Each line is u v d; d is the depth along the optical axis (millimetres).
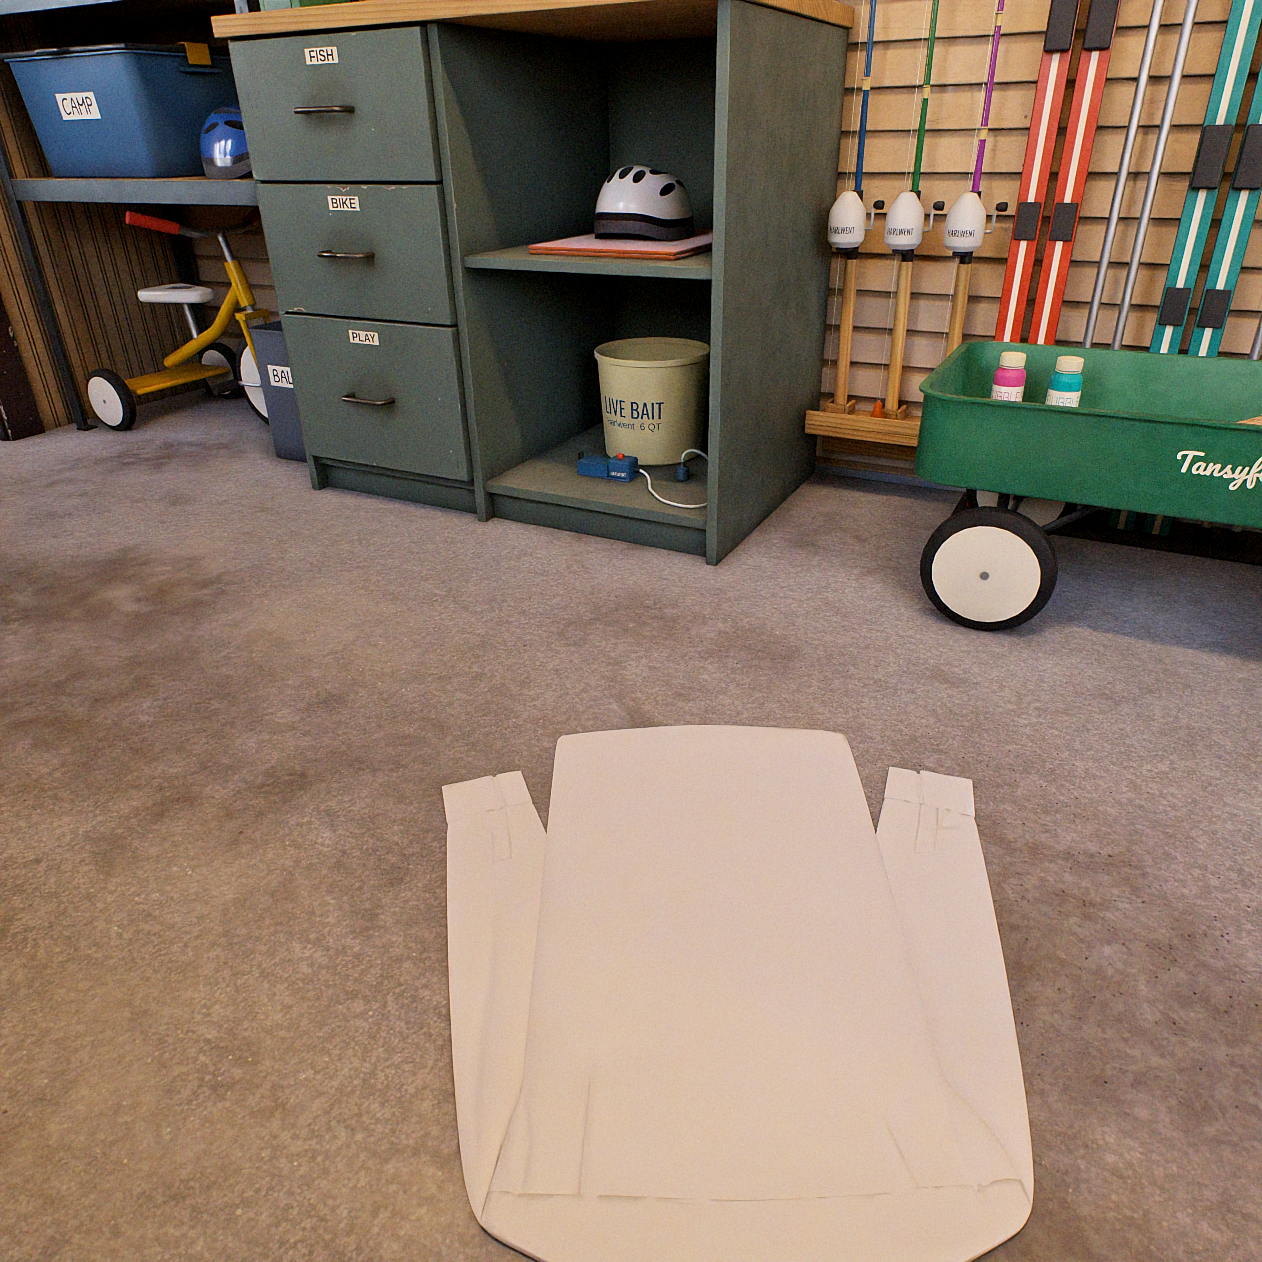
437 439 1771
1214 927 876
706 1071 741
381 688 1283
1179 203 1556
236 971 850
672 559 1653
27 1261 633
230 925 900
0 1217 659
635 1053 757
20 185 2169
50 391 2457
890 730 1172
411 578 1601
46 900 935
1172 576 1555
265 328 2124
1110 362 1515
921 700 1232
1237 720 1178
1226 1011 793
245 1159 693
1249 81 1454
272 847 998
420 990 828
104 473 2138
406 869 964
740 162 1366
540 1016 792
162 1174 684
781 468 1838
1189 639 1365
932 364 1847
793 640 1383
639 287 2046
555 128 1762
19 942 886
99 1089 747
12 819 1048
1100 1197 658
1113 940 865
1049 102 1529
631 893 917
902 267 1735
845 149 1758
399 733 1185
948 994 804
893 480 1984
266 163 1680
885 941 857
